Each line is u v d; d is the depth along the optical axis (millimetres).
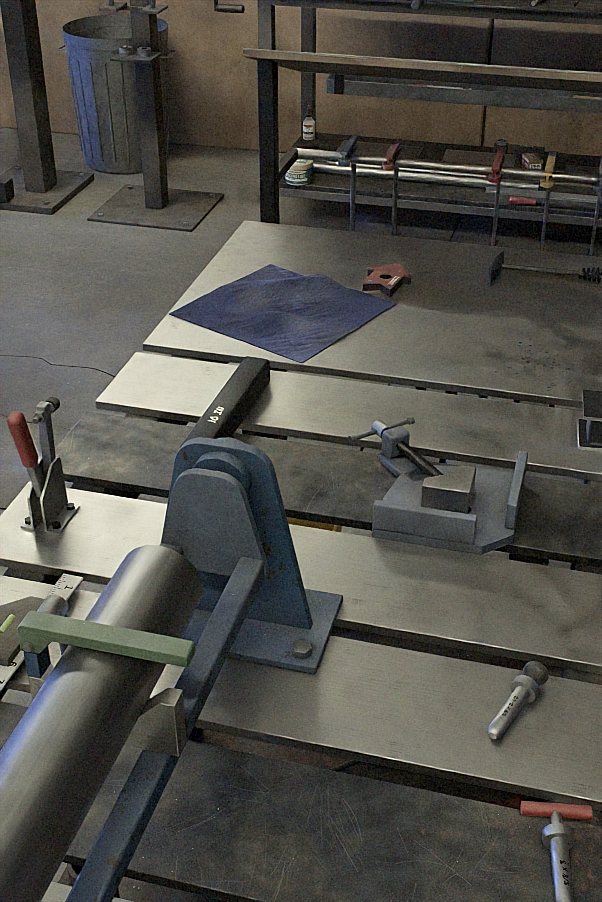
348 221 4629
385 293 1937
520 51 4797
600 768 1087
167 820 1038
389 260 2055
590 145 4925
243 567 1131
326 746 1113
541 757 1099
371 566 1338
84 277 4193
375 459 1524
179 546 1159
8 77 5468
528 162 4426
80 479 1496
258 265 2038
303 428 1589
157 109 4499
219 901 1698
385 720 1139
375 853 1009
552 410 1627
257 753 1934
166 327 1841
